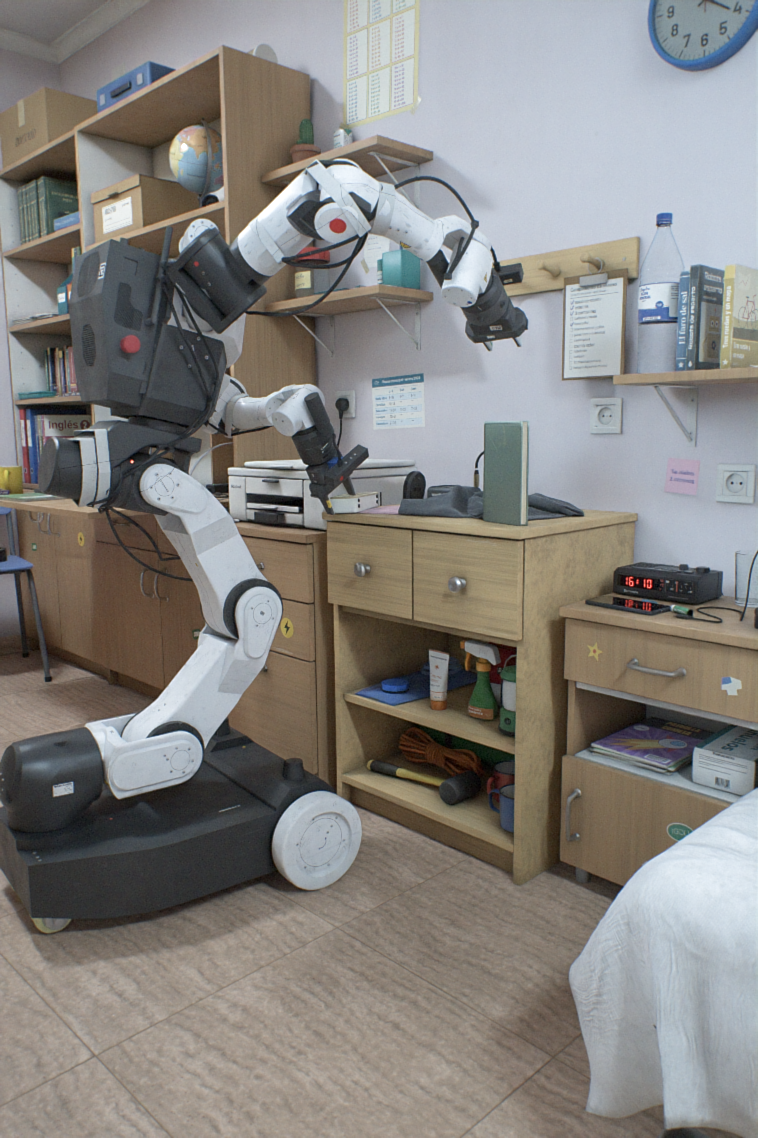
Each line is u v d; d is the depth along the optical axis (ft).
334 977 5.098
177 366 5.591
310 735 7.419
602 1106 3.581
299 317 8.816
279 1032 4.639
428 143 7.688
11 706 10.193
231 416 6.724
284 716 7.654
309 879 5.987
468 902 5.885
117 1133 3.985
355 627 7.275
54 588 11.801
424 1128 3.993
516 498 5.802
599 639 5.645
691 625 5.209
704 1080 3.215
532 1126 3.998
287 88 8.422
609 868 5.799
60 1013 4.810
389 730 7.698
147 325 5.479
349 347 8.713
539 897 5.937
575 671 5.807
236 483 8.103
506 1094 4.191
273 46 8.991
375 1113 4.084
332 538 6.966
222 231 9.186
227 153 8.044
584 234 6.702
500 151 7.160
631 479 6.663
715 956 3.166
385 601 6.613
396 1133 3.967
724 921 3.173
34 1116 4.089
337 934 5.530
